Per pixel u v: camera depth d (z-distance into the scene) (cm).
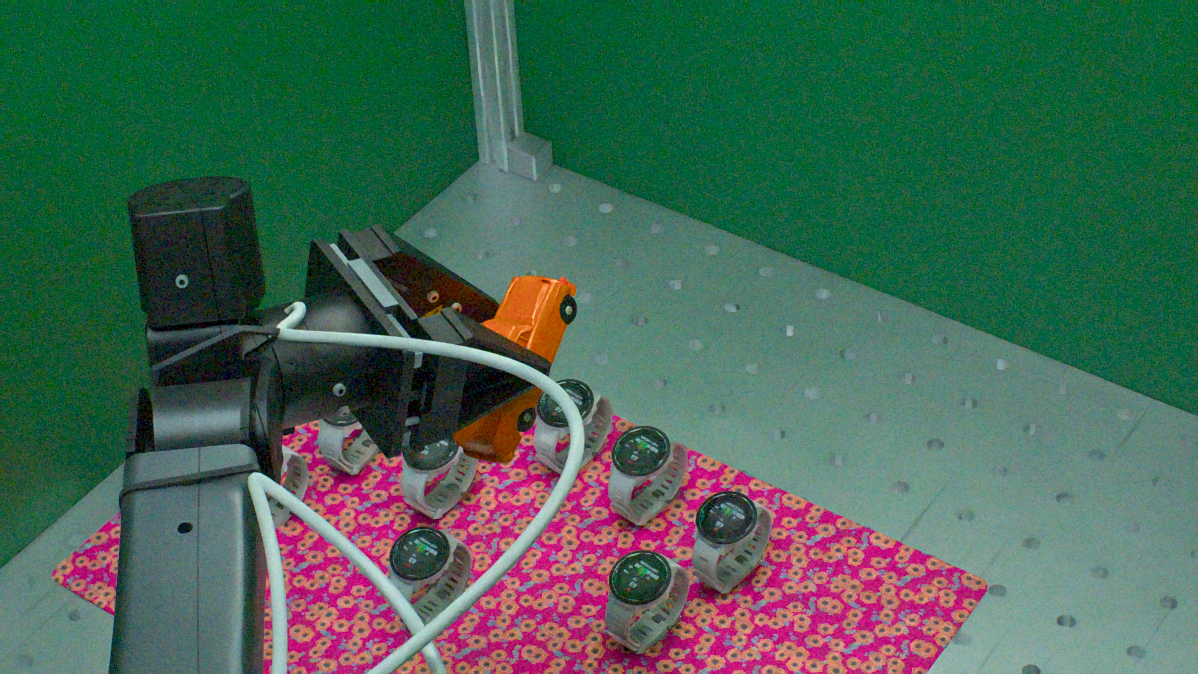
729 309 173.3
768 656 145.1
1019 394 163.1
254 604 90.4
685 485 157.6
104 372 156.9
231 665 86.6
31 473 154.1
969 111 156.7
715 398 164.6
